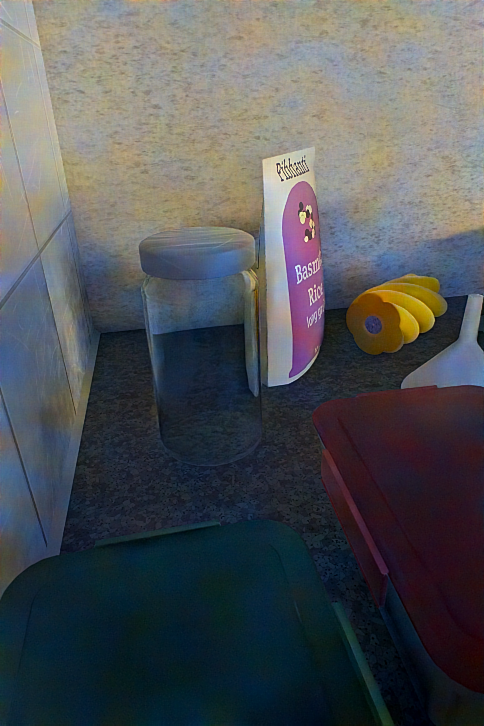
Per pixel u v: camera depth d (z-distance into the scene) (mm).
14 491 253
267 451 385
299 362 473
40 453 308
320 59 522
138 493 348
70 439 398
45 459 318
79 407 444
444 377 408
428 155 588
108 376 507
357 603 264
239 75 514
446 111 569
